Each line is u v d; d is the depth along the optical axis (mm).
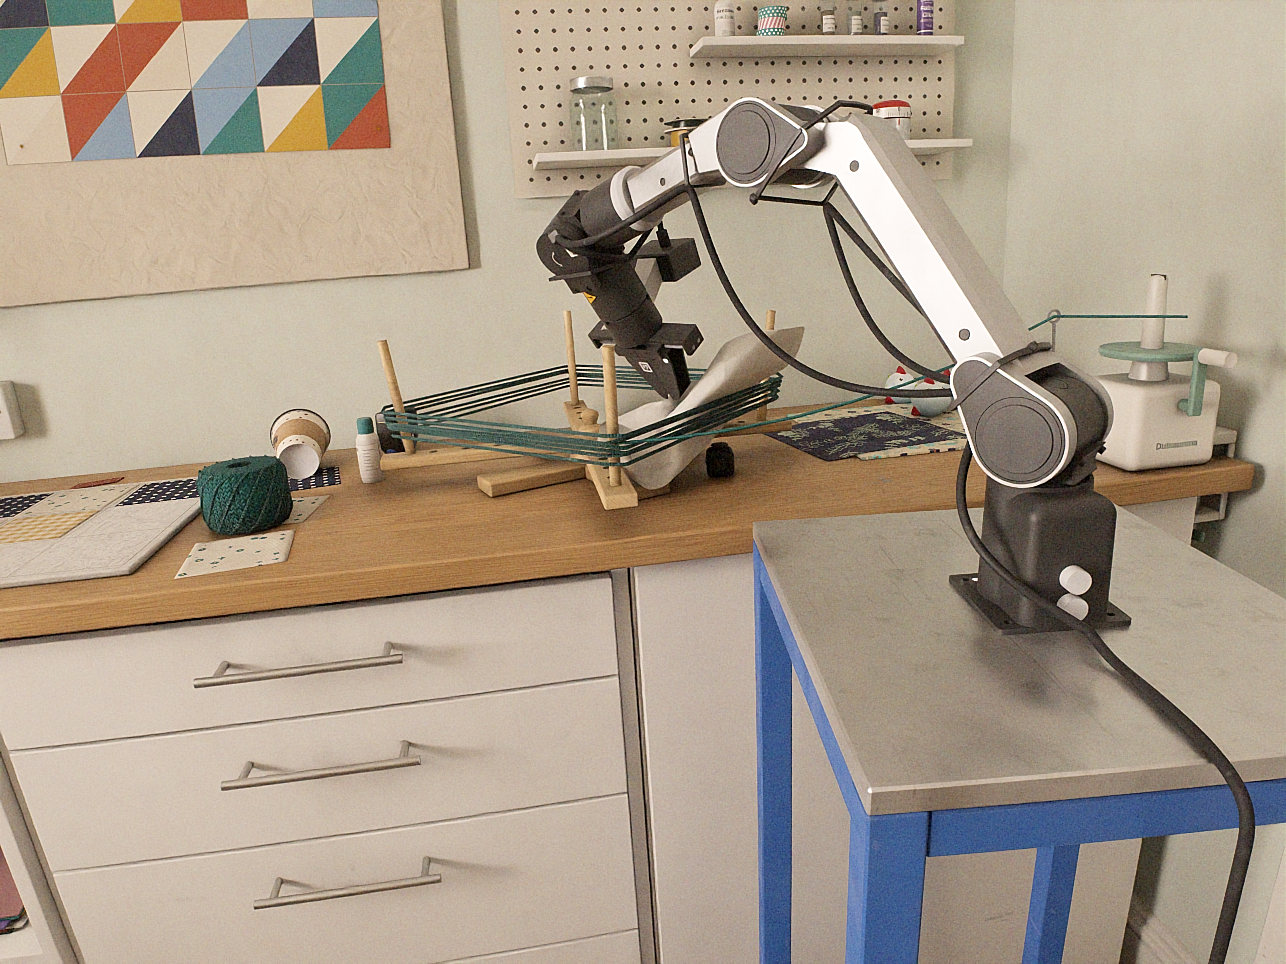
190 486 1072
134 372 1214
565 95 1197
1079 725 414
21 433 1195
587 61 1189
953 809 385
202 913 879
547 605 849
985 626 525
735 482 974
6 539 894
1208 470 913
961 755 398
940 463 1001
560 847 934
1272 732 394
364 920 917
